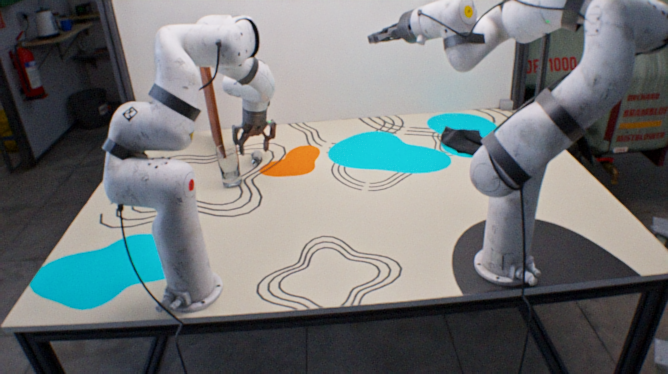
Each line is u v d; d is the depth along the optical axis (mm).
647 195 2846
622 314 2044
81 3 4435
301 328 2130
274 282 1065
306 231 1227
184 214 915
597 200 1255
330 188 1407
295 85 1786
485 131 1678
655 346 1695
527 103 818
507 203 937
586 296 1024
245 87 1320
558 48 2020
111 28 1618
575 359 1864
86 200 3262
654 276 995
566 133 761
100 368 1985
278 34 1696
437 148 1587
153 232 937
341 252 1143
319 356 1986
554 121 752
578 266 1036
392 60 1757
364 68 1767
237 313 987
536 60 2012
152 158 910
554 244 1109
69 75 4472
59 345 2108
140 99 1783
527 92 2271
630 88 2063
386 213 1274
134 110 910
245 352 2028
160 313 999
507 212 941
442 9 991
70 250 1217
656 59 2027
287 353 2011
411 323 2111
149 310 1009
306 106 1826
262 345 2057
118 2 1617
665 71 2031
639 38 700
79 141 4201
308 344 2047
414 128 1739
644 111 2130
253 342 2075
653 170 3100
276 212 1314
